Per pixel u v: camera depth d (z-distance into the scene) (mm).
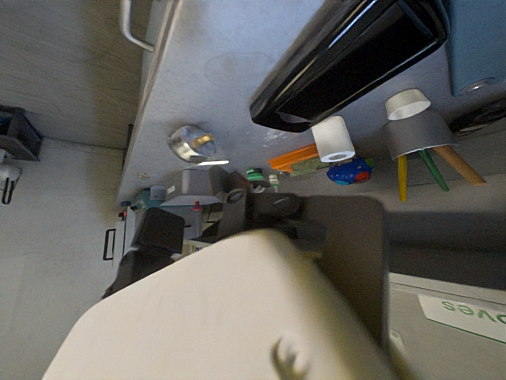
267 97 166
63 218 1368
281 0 105
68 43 720
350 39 109
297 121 204
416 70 168
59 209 1370
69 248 1337
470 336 361
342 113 233
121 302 54
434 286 232
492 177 357
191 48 131
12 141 1027
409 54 123
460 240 382
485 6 107
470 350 360
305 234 682
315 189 629
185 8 106
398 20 100
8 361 1037
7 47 719
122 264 91
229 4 105
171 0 119
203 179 441
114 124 1316
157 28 231
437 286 230
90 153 1610
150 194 609
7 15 614
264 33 124
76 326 61
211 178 93
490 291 198
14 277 1143
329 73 135
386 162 471
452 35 125
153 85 164
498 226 346
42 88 937
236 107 205
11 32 666
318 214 51
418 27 105
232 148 324
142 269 91
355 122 260
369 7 93
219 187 80
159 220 116
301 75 135
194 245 951
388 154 430
